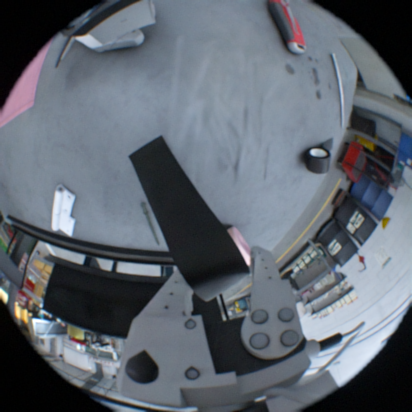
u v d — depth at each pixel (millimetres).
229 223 223
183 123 119
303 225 1901
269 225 257
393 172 515
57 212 115
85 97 69
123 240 194
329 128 148
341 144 1071
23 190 75
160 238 208
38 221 118
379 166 804
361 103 557
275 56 79
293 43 54
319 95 111
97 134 99
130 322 320
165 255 224
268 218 242
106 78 67
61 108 61
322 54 61
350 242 1537
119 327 282
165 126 117
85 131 91
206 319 433
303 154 171
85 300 291
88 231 166
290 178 195
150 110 103
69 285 291
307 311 2180
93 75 58
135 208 165
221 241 77
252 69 92
